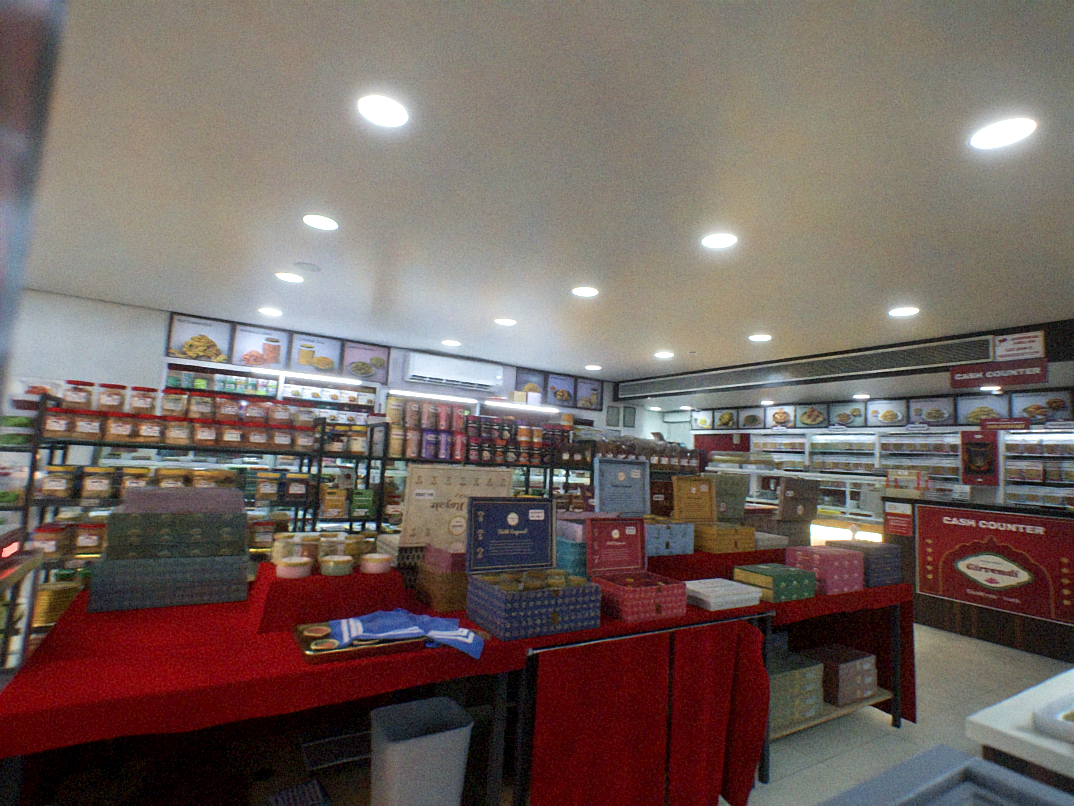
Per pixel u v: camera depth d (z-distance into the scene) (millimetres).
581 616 1740
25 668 1223
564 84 1977
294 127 2346
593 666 1723
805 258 3439
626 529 2176
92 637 1430
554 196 2823
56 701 1082
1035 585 4145
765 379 6664
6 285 319
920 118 2048
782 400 7821
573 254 3602
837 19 1626
